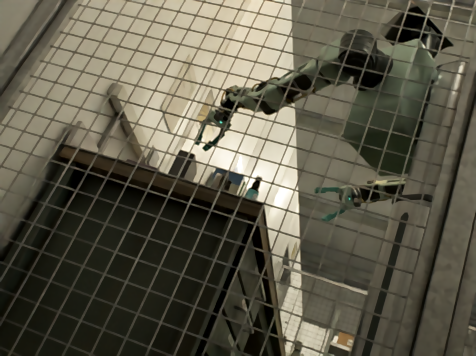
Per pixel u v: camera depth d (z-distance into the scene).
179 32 2.458
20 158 1.692
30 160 1.739
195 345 1.529
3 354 1.609
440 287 1.089
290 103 1.763
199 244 1.711
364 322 1.267
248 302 1.964
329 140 9.704
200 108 2.922
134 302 1.645
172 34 2.401
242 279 1.781
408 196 1.384
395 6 6.588
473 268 1.114
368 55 1.399
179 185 1.738
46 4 1.563
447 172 1.217
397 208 1.389
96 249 1.736
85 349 1.593
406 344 1.058
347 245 12.962
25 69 1.475
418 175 1.423
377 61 1.583
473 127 1.249
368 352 1.216
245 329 1.995
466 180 1.190
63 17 1.551
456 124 1.272
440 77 1.570
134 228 1.758
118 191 1.826
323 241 13.261
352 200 2.252
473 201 1.166
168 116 2.574
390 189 2.228
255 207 1.677
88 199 1.823
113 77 2.056
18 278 1.695
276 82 1.765
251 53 3.454
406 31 1.834
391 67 1.600
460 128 1.266
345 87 8.399
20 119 1.645
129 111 2.137
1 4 1.457
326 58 1.611
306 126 9.274
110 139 2.093
